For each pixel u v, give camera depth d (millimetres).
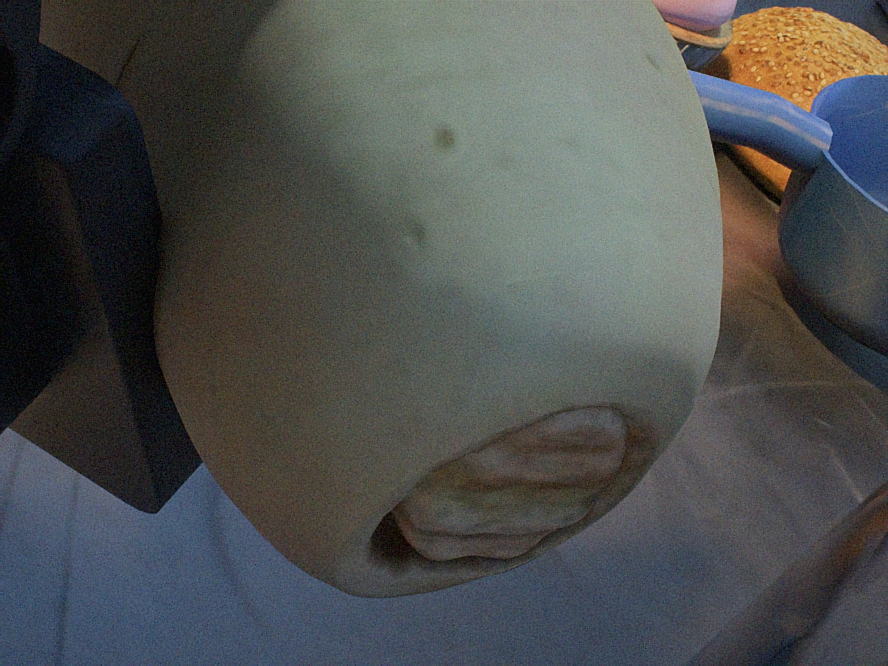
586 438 111
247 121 115
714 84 392
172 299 117
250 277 111
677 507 325
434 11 116
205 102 119
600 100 115
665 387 113
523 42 116
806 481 361
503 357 106
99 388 126
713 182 124
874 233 390
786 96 463
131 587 233
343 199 109
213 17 125
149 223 116
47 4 150
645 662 283
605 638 282
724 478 343
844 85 428
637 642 286
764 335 403
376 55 114
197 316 114
